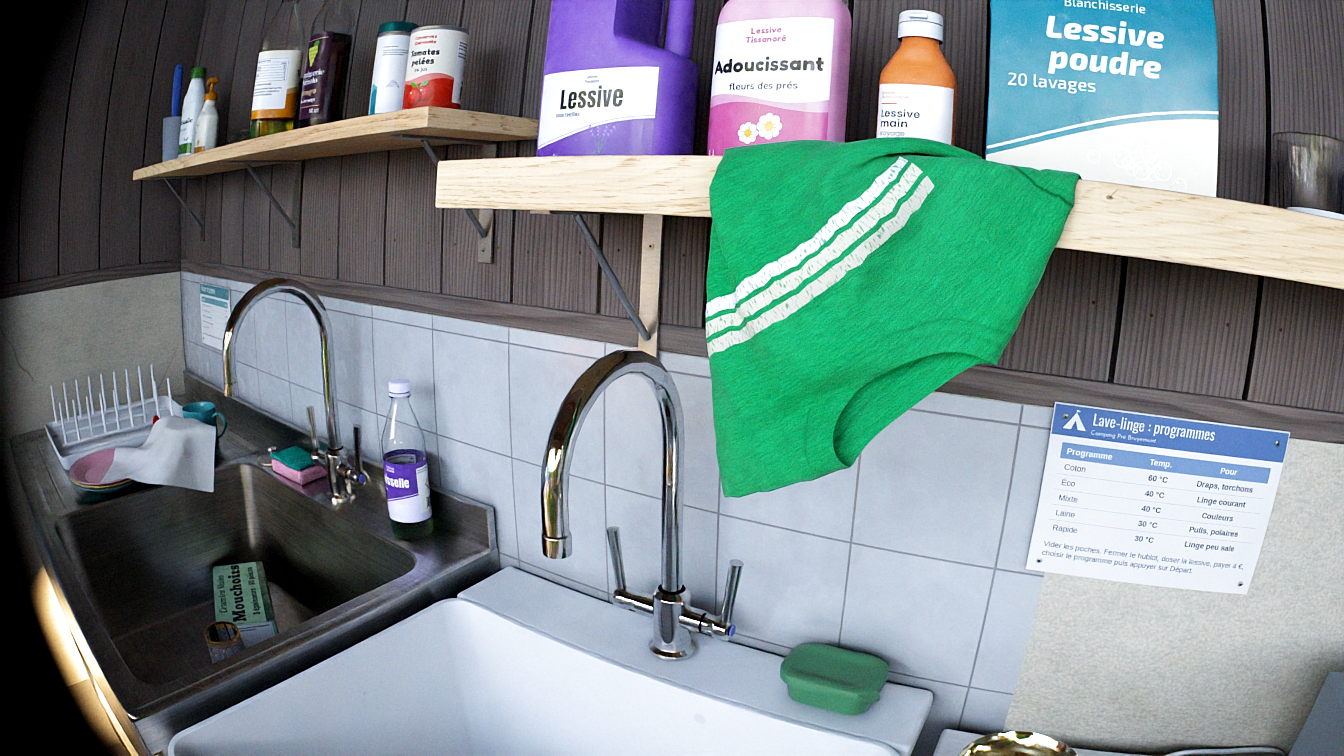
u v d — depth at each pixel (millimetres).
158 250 1249
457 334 916
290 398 1129
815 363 445
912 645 736
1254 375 575
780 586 784
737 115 576
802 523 763
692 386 789
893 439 714
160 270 1263
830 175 432
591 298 825
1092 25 450
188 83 1233
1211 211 375
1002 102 486
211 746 444
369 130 681
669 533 745
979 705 716
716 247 477
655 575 846
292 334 1098
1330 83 503
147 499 839
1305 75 513
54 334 955
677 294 783
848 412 467
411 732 725
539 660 779
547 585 891
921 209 431
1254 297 567
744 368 469
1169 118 439
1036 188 408
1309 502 562
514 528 926
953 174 428
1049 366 650
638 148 603
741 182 463
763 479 477
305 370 1092
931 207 433
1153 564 626
